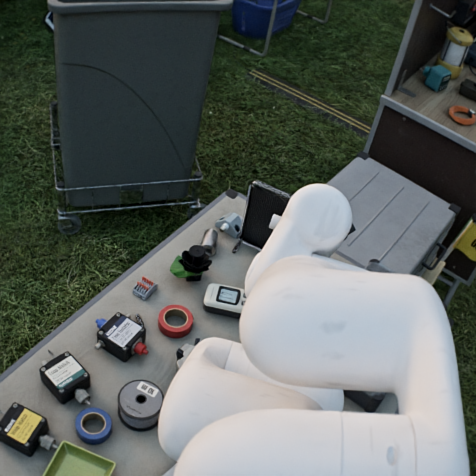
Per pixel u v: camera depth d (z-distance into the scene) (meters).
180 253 1.166
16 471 0.814
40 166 2.344
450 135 1.603
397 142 1.734
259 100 2.915
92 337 1.002
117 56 1.667
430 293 0.405
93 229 2.160
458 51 1.756
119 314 1.003
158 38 1.661
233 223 1.208
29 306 1.869
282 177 2.508
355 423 0.342
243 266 1.168
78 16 1.544
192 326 1.052
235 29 3.375
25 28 3.107
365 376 0.398
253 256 1.190
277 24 3.544
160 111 1.852
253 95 2.913
